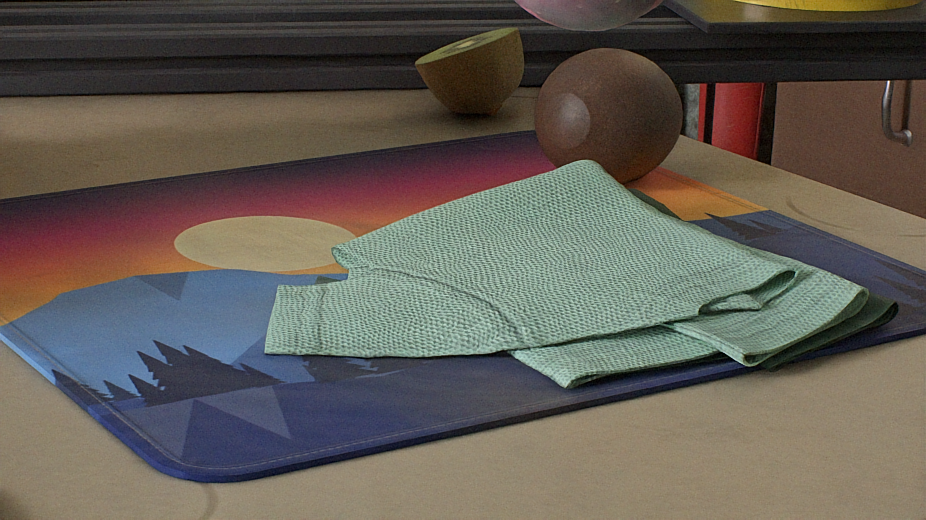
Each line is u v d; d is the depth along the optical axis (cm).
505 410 66.9
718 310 72.9
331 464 63.0
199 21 111.7
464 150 96.9
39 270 78.6
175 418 65.4
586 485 62.2
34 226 83.8
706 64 111.8
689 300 72.9
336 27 108.9
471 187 91.1
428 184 91.3
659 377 70.1
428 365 70.5
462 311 72.6
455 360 71.0
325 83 107.8
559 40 109.7
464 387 68.7
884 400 69.4
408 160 95.0
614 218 80.8
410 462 63.4
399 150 96.6
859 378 71.3
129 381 68.2
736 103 287.4
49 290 76.5
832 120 266.8
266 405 66.6
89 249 81.2
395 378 69.2
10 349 71.4
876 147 261.2
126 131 99.3
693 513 60.5
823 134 268.5
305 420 65.6
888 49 114.3
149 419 65.2
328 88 107.9
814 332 72.9
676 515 60.3
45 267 79.0
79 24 110.4
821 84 267.4
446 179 92.2
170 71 106.0
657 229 79.6
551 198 81.9
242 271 79.2
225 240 82.8
